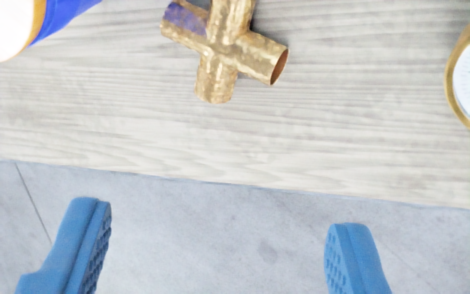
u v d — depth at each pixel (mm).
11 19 229
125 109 418
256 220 1581
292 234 1542
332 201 1419
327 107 336
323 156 355
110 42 391
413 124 315
